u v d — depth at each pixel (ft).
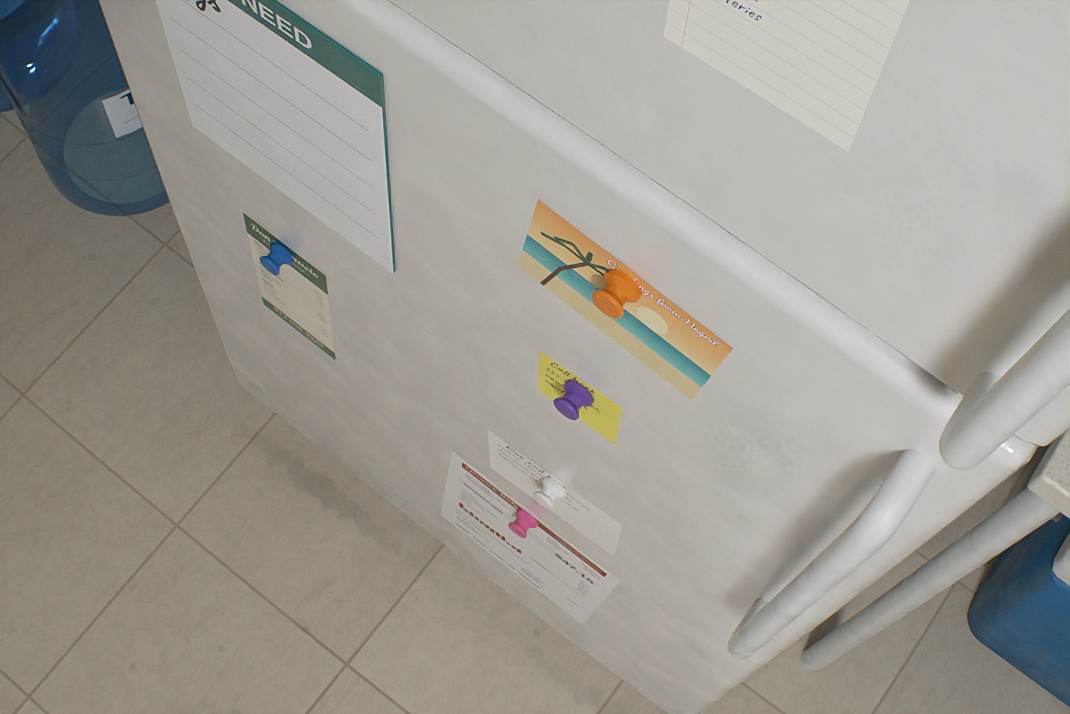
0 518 6.046
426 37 2.578
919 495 2.497
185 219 4.542
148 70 3.642
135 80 3.777
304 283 4.210
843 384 2.507
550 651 6.001
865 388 2.464
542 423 3.774
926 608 6.187
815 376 2.554
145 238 6.636
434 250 3.305
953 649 6.119
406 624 6.003
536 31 2.258
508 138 2.616
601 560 4.451
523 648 5.998
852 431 2.626
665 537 3.849
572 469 3.915
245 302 4.863
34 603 5.910
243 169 3.760
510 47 2.351
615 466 3.660
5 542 6.006
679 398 3.041
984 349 2.120
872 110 1.857
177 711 5.780
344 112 2.981
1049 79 1.590
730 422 2.963
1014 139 1.712
